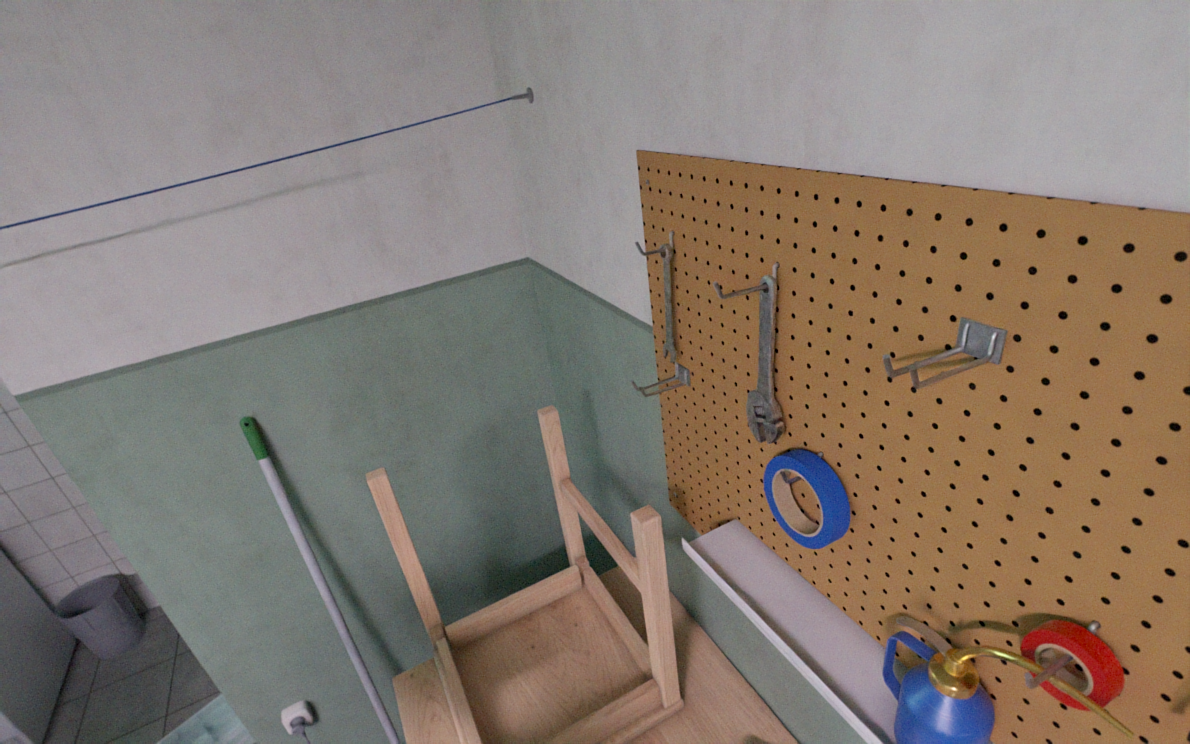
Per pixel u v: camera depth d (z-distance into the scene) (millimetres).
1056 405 429
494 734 1069
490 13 1174
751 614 749
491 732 1073
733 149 678
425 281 1368
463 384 1510
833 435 651
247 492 1363
